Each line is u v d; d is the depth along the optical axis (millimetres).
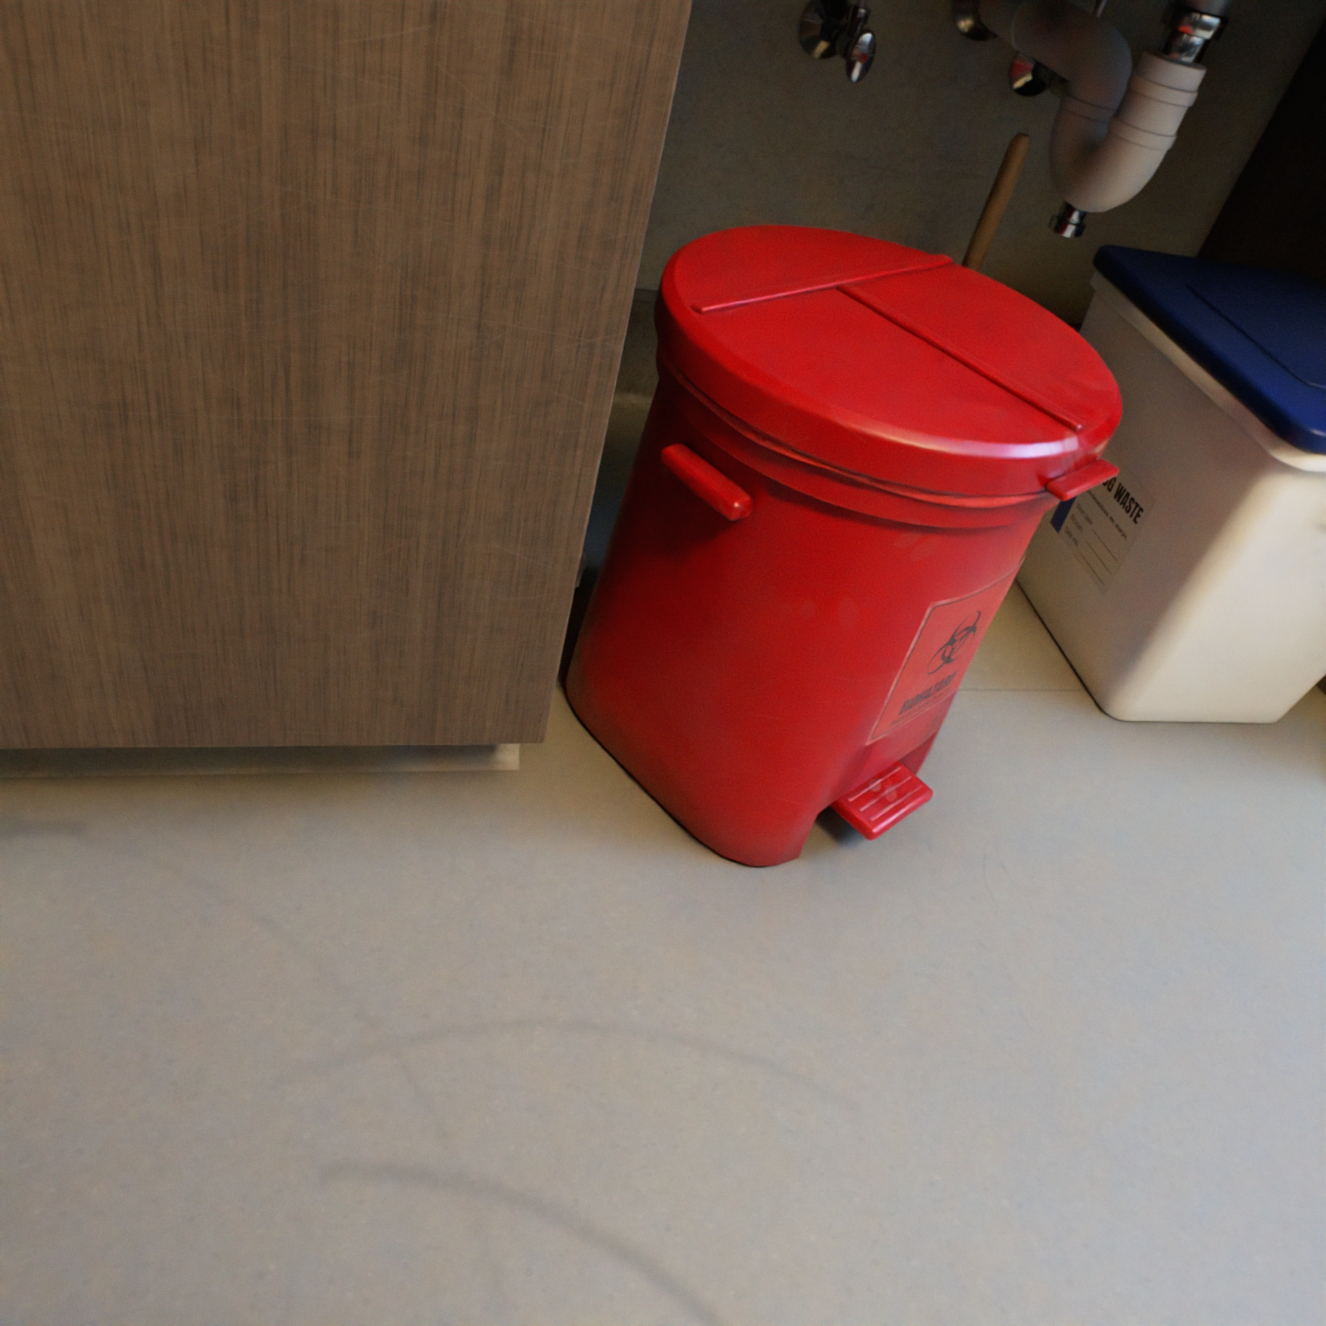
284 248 517
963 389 683
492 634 711
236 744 734
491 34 473
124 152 476
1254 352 961
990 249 1365
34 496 580
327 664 701
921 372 690
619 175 525
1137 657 1070
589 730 949
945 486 643
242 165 489
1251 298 1070
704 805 861
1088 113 980
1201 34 866
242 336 543
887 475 640
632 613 845
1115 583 1100
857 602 716
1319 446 863
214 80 464
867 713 789
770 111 1197
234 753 849
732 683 787
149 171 483
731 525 724
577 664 944
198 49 455
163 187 489
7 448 559
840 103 1206
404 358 567
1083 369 748
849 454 637
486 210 524
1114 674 1103
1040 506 703
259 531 622
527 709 766
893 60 1186
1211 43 1241
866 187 1278
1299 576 993
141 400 555
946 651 794
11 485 573
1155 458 1039
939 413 651
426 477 620
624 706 896
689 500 746
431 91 483
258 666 691
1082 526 1152
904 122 1234
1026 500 673
